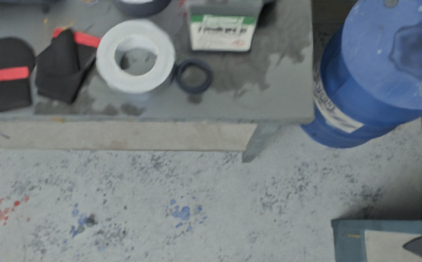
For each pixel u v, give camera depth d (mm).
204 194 1612
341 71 1140
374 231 1234
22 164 1638
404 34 1122
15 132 1476
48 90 731
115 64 722
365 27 1127
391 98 1086
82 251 1570
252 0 610
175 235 1580
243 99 757
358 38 1120
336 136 1495
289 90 761
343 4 1617
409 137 1659
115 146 1465
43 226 1589
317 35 1751
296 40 781
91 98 758
